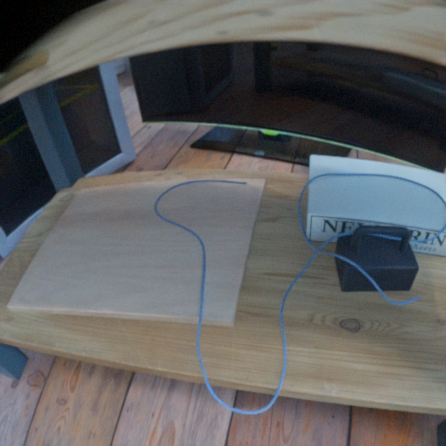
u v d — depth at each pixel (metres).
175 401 0.503
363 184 0.451
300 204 0.454
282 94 0.728
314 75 0.652
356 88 0.645
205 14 0.071
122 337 0.383
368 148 0.776
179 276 0.412
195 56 0.681
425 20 0.062
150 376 0.523
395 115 0.667
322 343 0.378
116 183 0.556
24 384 0.511
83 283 0.412
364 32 0.072
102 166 0.778
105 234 0.461
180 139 0.928
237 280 0.407
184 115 0.876
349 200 0.429
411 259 0.382
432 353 0.370
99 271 0.422
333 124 0.758
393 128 0.700
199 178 0.544
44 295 0.405
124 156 0.817
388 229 0.359
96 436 0.471
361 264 0.376
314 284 0.419
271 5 0.067
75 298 0.400
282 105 0.758
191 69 0.723
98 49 0.079
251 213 0.471
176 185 0.512
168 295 0.397
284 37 0.078
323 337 0.381
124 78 1.540
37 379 0.517
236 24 0.074
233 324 0.390
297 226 0.473
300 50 0.600
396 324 0.390
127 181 0.556
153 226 0.463
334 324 0.390
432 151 0.704
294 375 0.359
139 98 0.848
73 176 0.562
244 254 0.429
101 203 0.505
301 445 0.471
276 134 0.854
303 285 0.418
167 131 0.971
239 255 0.428
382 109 0.667
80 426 0.478
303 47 0.591
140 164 0.858
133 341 0.380
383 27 0.069
